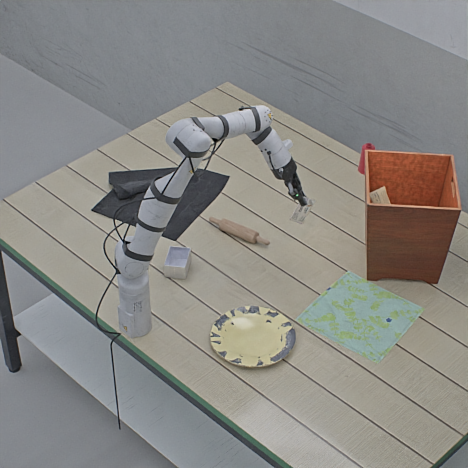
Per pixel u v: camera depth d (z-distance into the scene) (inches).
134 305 125.58
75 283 135.99
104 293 122.27
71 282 136.12
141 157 157.01
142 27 197.67
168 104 203.32
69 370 153.40
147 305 126.81
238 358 125.44
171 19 190.48
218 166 155.49
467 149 155.74
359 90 165.90
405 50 155.20
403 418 119.40
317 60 169.32
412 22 151.66
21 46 232.06
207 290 135.35
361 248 141.92
